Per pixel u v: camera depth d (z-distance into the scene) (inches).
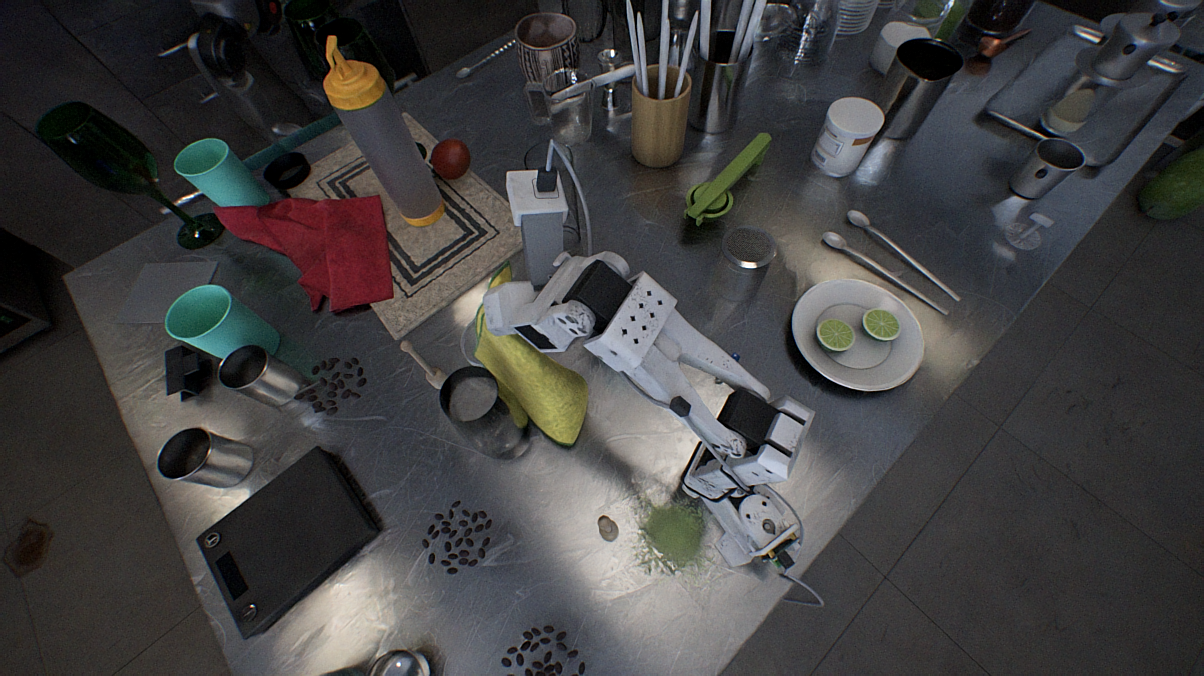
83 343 66.79
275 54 60.52
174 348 24.51
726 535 19.65
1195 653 45.41
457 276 26.75
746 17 26.96
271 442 22.98
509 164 30.81
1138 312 61.86
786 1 37.67
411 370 24.40
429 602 19.56
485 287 26.53
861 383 22.34
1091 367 58.77
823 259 26.39
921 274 25.67
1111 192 27.63
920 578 49.25
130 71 56.80
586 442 22.30
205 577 20.37
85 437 60.37
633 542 20.26
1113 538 50.14
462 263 27.15
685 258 26.83
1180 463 53.24
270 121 60.64
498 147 31.57
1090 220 26.80
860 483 20.94
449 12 77.44
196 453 21.81
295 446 22.83
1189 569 48.57
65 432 60.80
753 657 46.80
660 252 27.10
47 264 73.64
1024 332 61.28
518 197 12.30
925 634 47.04
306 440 22.95
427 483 21.76
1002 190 28.05
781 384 23.18
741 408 12.35
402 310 25.89
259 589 19.21
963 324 24.22
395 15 76.69
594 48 35.99
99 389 63.39
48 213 60.17
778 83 33.26
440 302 26.01
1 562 53.94
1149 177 71.67
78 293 27.59
